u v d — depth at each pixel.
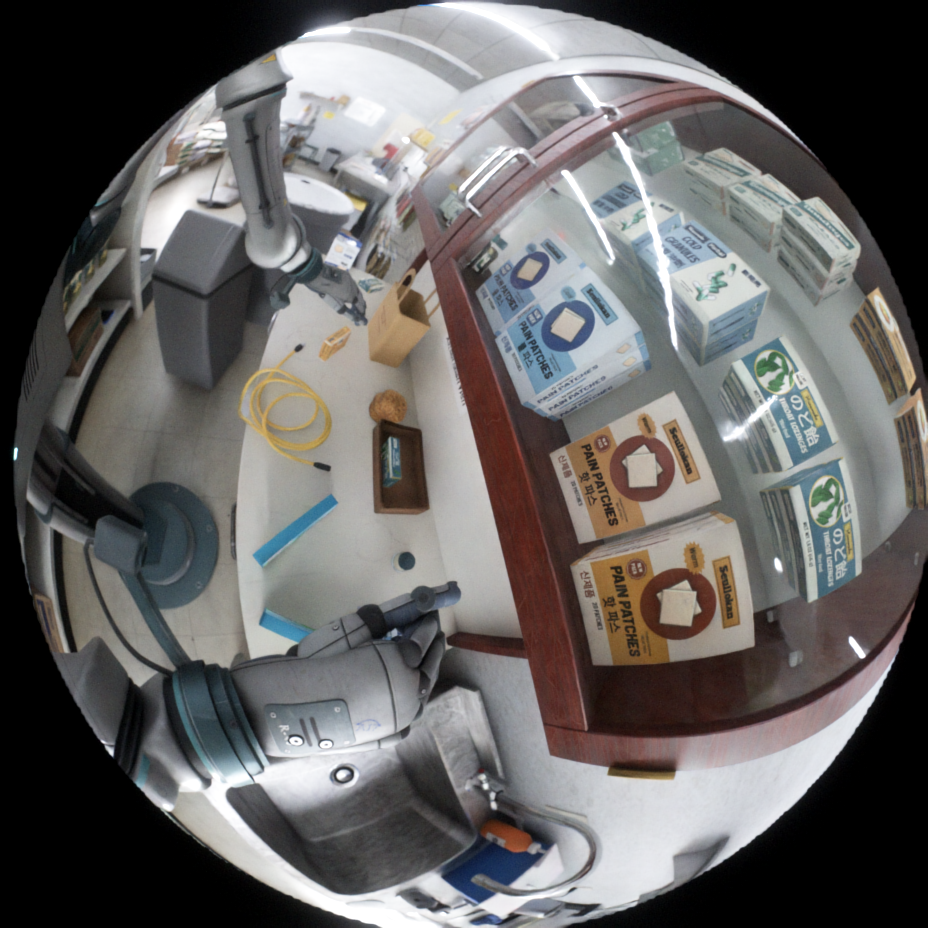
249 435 0.336
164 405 0.650
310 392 0.441
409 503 0.526
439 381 0.593
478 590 0.453
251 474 0.322
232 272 0.544
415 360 0.693
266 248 0.186
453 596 0.150
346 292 0.343
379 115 1.681
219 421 0.876
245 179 0.084
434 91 1.364
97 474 0.178
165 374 0.660
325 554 0.369
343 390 0.513
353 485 0.456
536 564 0.158
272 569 0.298
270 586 0.286
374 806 0.283
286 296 0.247
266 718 0.054
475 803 0.276
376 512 0.464
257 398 0.357
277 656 0.080
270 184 0.110
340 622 0.108
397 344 0.581
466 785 0.295
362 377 0.566
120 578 0.312
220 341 0.742
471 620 0.460
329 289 0.317
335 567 0.373
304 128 0.951
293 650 0.088
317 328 0.510
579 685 0.124
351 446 0.483
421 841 0.191
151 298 0.526
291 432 0.397
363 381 0.564
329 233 0.915
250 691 0.058
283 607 0.287
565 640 0.136
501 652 0.356
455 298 0.247
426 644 0.124
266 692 0.061
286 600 0.295
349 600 0.366
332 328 0.545
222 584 0.686
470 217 0.249
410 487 0.545
